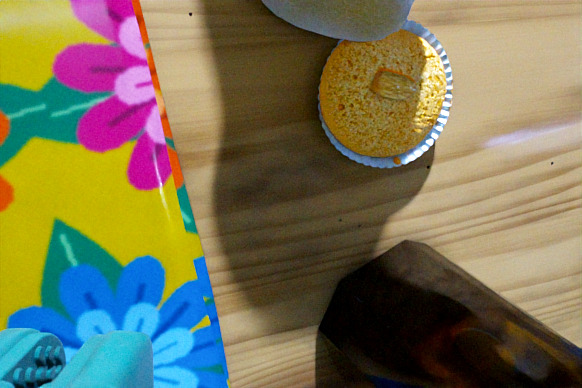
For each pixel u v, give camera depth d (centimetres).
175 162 25.1
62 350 11.7
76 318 24.8
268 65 25.6
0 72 21.7
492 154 31.0
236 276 27.3
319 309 29.3
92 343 10.6
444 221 30.8
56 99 22.6
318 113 26.9
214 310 27.3
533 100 31.1
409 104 26.4
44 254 23.7
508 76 30.2
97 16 22.5
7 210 22.9
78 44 22.4
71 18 22.2
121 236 24.7
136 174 24.3
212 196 26.1
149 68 23.8
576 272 35.1
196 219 26.0
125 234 24.7
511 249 32.9
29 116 22.4
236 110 25.6
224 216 26.5
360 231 29.2
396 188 29.3
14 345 10.4
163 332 26.2
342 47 25.1
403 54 25.9
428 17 27.8
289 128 26.6
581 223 34.4
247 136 26.0
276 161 26.8
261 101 25.9
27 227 23.3
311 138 27.1
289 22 25.1
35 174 22.9
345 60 25.0
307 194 27.7
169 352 26.3
